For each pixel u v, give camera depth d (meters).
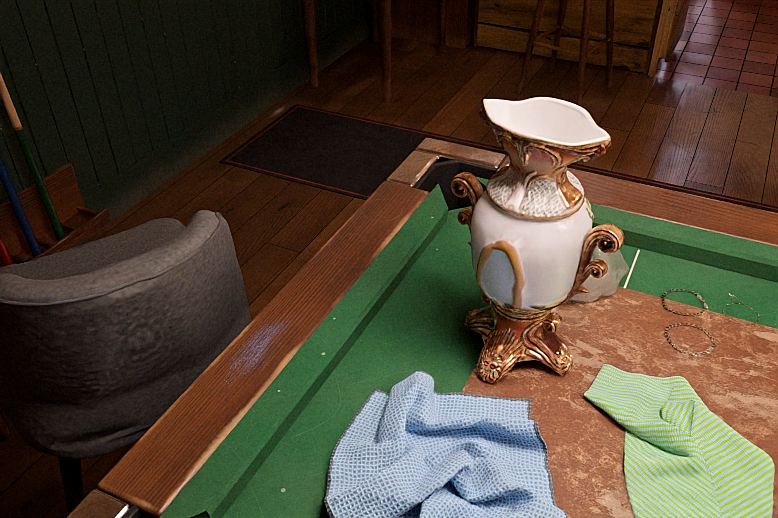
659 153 3.056
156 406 1.356
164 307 1.162
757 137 3.152
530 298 0.906
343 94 3.555
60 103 2.379
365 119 3.333
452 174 1.413
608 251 0.860
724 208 1.258
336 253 1.173
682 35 4.096
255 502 0.858
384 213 1.262
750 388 0.984
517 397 0.978
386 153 3.083
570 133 0.862
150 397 1.336
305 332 1.028
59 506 1.758
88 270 1.590
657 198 1.286
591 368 1.018
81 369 1.189
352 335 1.044
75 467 1.441
